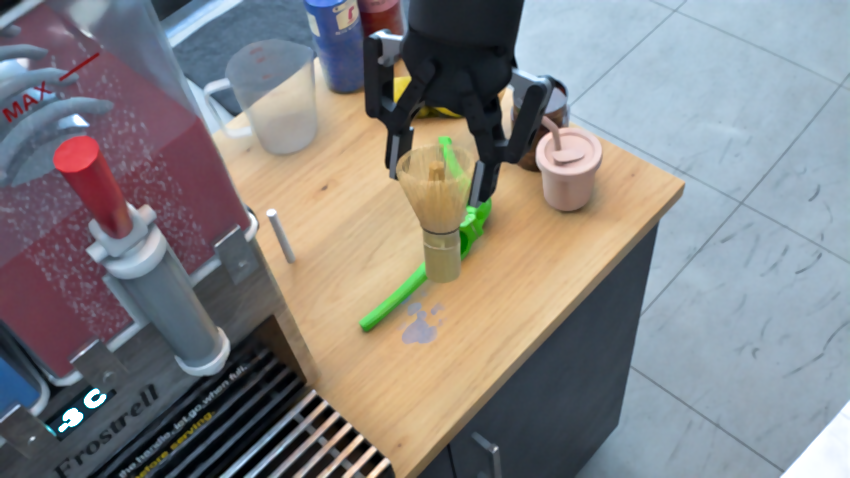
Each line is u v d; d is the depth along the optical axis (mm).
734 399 1801
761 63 2435
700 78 2428
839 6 2556
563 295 971
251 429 852
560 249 1013
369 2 1178
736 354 1867
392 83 579
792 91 2348
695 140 2281
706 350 1884
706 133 2292
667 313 1957
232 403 800
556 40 2619
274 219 981
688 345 1898
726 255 2035
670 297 1983
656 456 1747
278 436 885
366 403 918
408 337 964
